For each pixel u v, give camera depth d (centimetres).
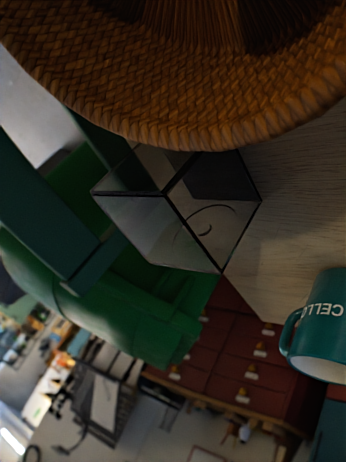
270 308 43.0
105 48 15.2
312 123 20.4
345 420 119.8
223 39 16.0
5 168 29.2
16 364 551.4
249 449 145.8
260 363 137.5
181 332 56.8
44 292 55.7
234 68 15.5
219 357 144.1
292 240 30.0
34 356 595.3
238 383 132.0
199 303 61.7
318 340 25.3
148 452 150.6
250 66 15.0
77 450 154.2
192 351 149.0
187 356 147.2
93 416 139.1
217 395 129.3
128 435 159.7
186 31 16.1
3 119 157.3
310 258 31.4
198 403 131.2
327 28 12.1
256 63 14.9
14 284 119.9
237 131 12.8
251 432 152.6
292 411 123.9
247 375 134.0
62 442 158.9
